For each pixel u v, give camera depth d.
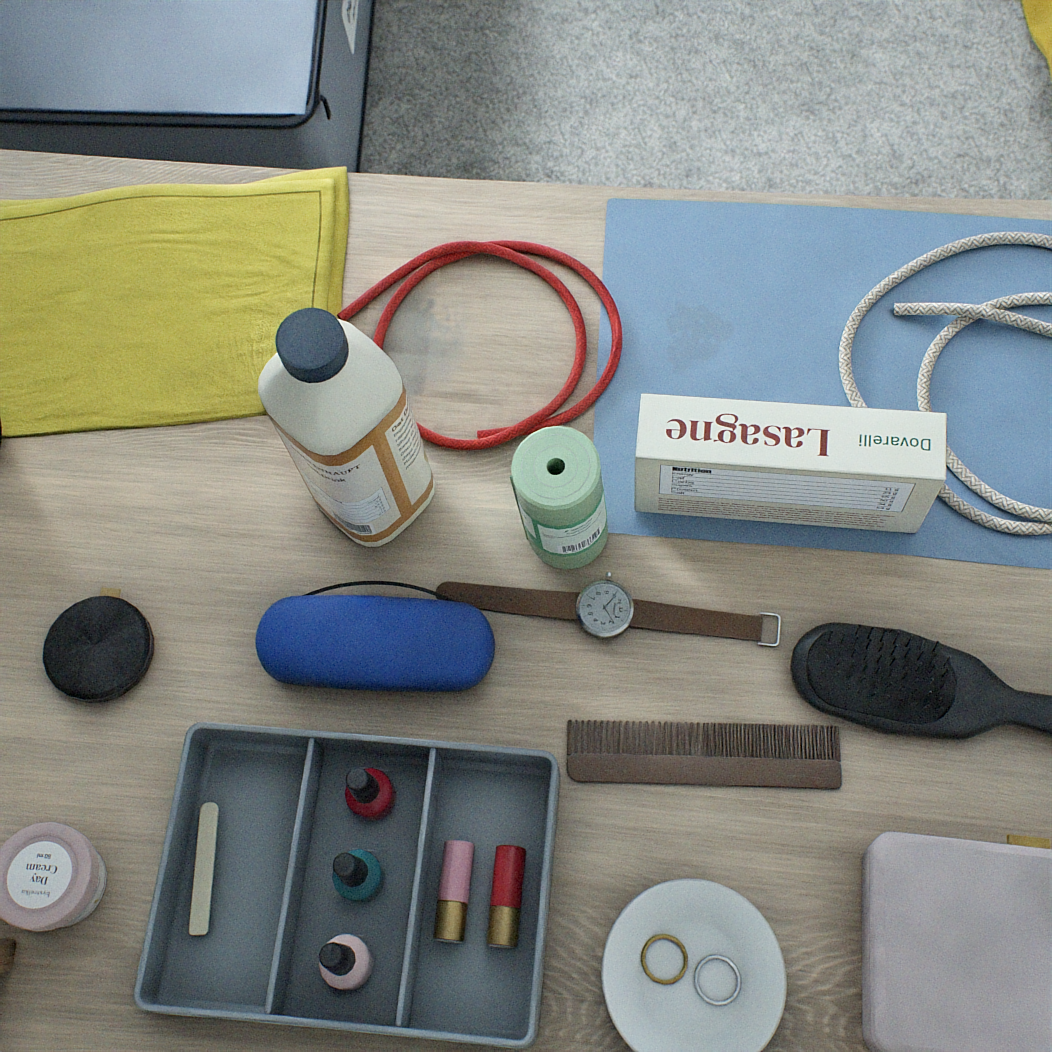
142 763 0.974
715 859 0.926
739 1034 0.875
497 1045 0.859
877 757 0.942
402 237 1.107
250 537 1.027
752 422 0.927
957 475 1.002
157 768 0.972
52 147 1.803
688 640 0.978
